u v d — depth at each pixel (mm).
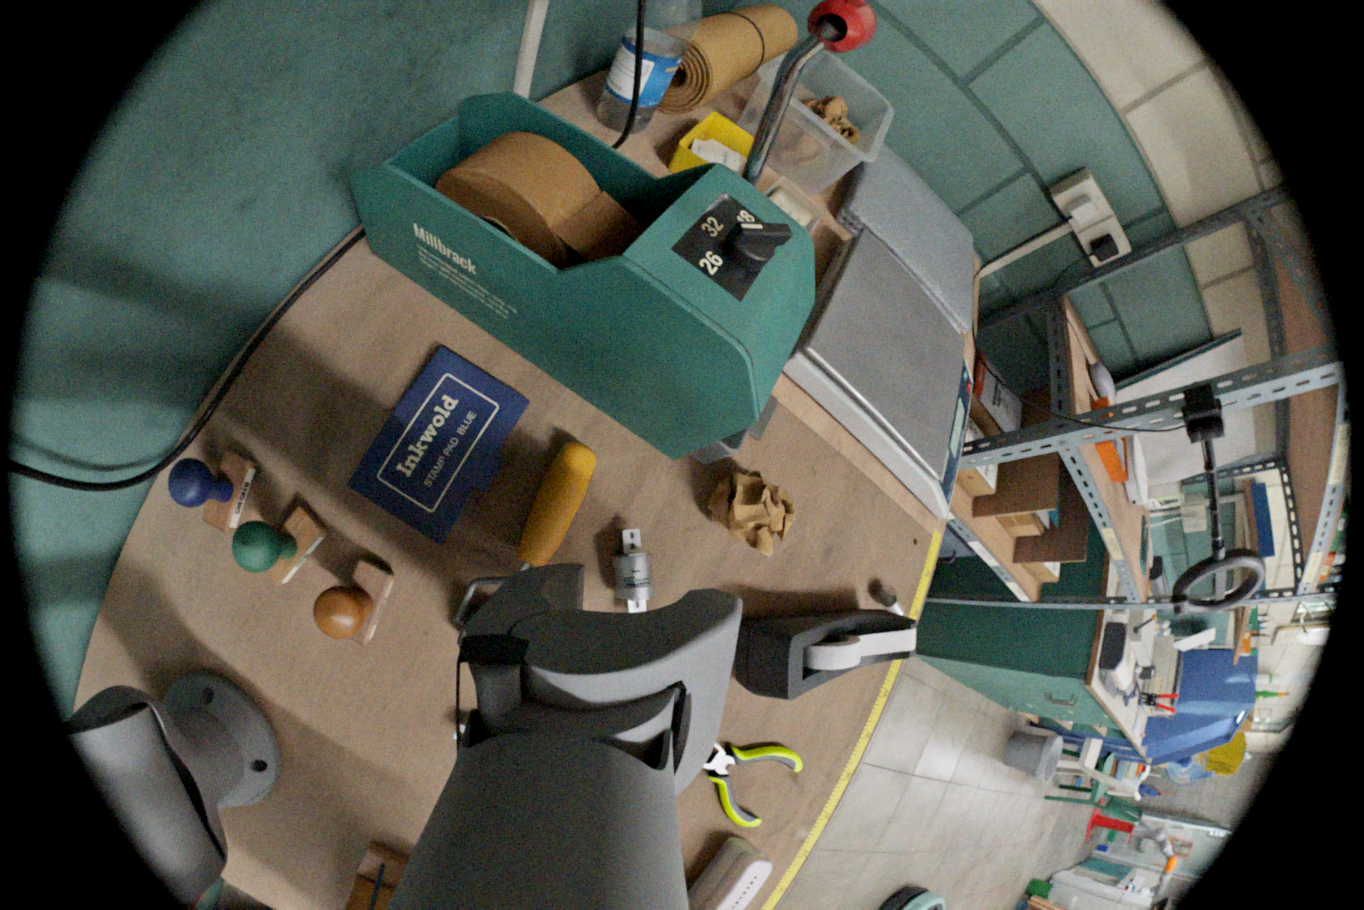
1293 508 350
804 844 319
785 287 202
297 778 178
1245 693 764
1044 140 438
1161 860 2084
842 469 410
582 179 211
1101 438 452
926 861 1375
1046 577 924
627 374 246
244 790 144
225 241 155
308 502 226
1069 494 851
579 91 375
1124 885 1567
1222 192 260
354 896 142
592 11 290
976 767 1597
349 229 267
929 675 1512
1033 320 741
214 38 61
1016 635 1039
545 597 165
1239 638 630
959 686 1593
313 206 212
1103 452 515
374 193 188
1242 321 365
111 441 124
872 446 412
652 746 108
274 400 223
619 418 310
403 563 247
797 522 376
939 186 634
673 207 181
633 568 283
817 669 309
